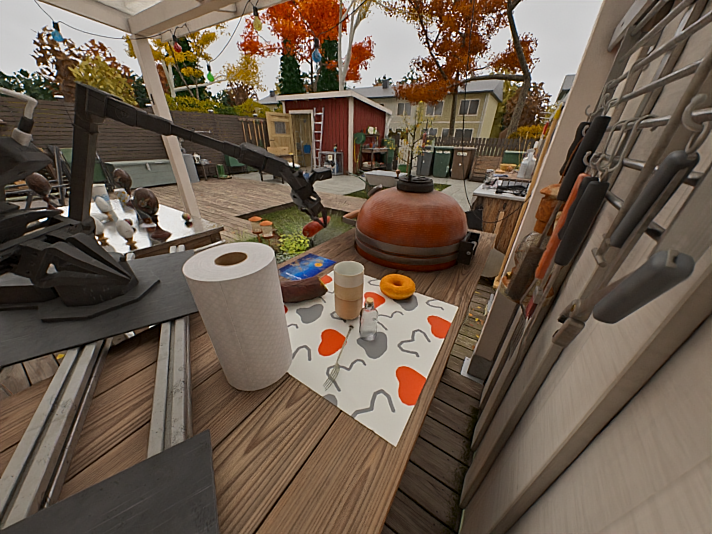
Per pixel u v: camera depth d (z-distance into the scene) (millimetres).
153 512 253
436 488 1018
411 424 381
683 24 306
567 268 652
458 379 1480
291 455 341
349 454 343
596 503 281
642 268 149
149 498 263
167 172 6297
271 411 394
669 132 206
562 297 559
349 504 297
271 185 6785
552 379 525
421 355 500
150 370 455
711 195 161
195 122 6984
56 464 312
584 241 611
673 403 227
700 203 165
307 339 531
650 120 283
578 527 298
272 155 621
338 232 3579
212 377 446
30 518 247
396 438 362
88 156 467
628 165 302
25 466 294
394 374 459
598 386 309
